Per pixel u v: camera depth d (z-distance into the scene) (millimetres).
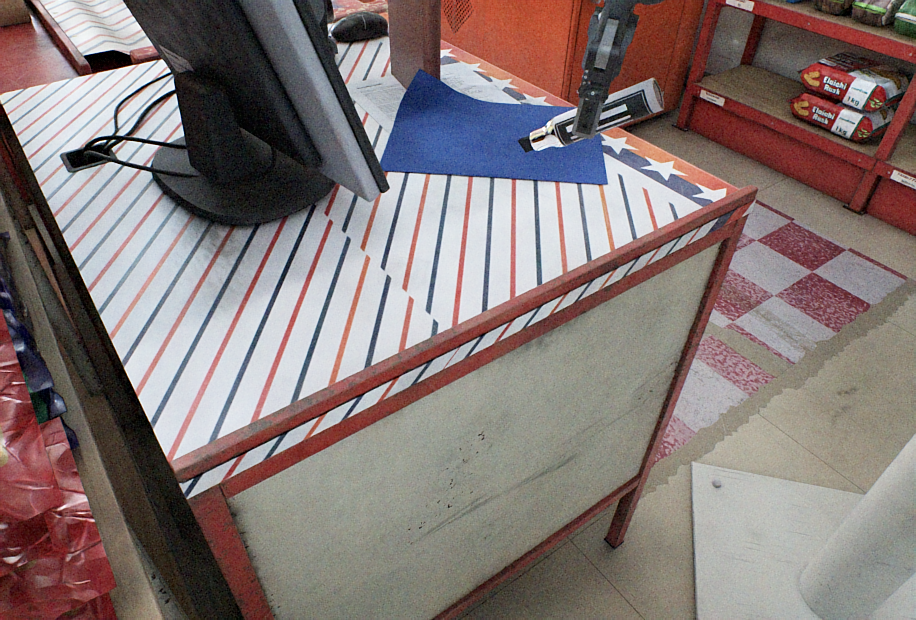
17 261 795
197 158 734
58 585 401
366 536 676
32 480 352
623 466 1046
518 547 970
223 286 621
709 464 1432
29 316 697
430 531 759
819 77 2162
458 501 758
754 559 1251
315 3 963
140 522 1159
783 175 2399
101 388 1380
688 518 1332
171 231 689
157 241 675
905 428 1511
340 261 652
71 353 1292
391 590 789
